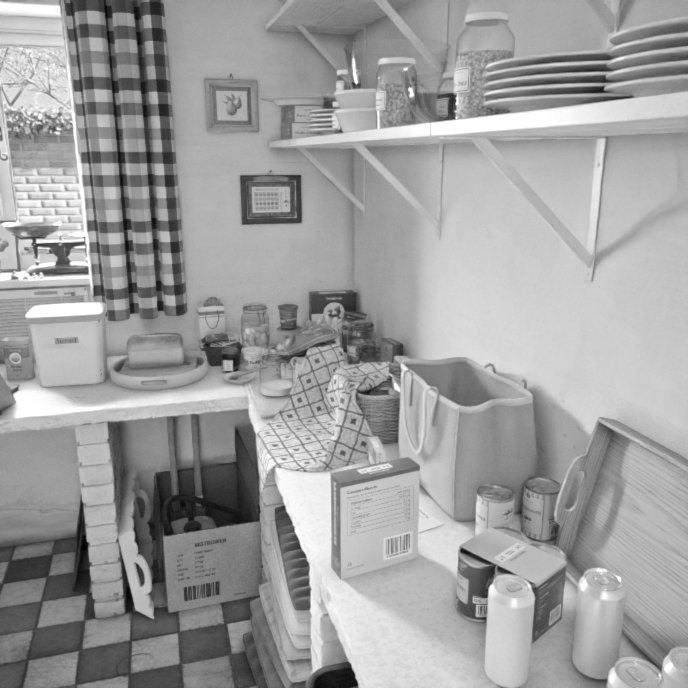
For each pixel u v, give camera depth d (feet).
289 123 7.702
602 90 3.121
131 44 7.782
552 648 3.685
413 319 7.513
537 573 3.704
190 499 8.658
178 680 6.953
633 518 3.989
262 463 6.189
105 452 7.378
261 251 9.240
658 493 3.852
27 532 9.359
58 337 7.691
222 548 7.951
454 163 6.243
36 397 7.515
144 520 9.232
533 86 3.139
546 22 4.711
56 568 8.839
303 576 6.449
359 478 4.147
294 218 9.200
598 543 4.213
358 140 5.218
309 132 7.659
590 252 4.393
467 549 3.928
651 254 3.884
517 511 5.027
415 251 7.311
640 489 3.979
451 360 5.857
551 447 5.025
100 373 7.942
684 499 3.684
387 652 3.653
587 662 3.445
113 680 6.960
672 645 3.595
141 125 8.047
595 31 4.223
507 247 5.427
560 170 4.668
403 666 3.554
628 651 3.669
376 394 6.545
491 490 4.656
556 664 3.572
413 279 7.426
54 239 9.284
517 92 3.251
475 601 3.846
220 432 9.734
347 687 4.986
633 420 4.134
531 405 4.892
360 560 4.299
